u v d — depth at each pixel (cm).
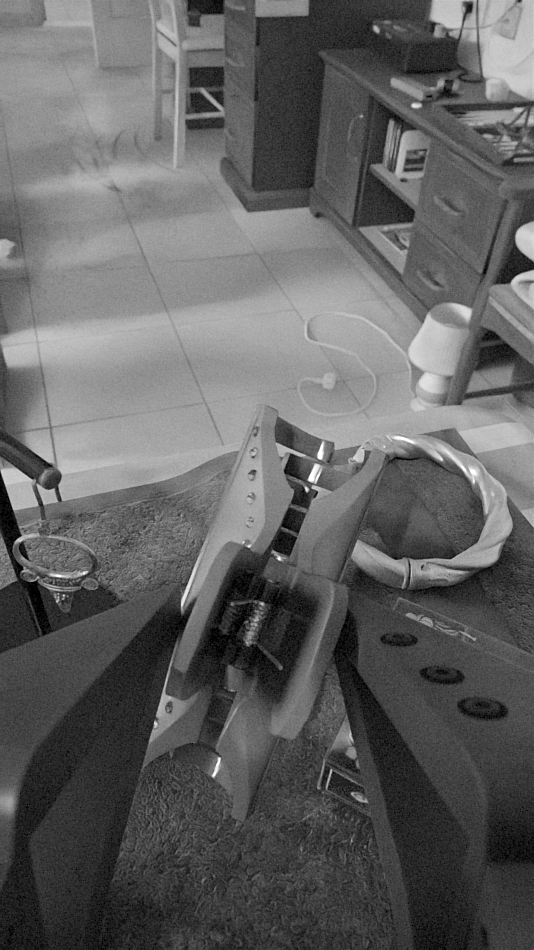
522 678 9.0
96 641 10.3
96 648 10.0
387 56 219.7
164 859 17.0
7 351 189.5
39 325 200.1
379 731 11.4
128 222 254.2
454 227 178.3
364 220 236.0
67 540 14.9
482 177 163.5
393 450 27.5
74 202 264.6
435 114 181.9
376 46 225.7
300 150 257.0
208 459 28.4
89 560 23.7
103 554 23.9
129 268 228.4
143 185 280.6
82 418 170.1
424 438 27.9
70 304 209.5
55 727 7.5
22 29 464.2
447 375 161.5
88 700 8.6
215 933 15.9
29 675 8.8
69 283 218.9
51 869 9.5
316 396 181.3
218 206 268.9
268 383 184.6
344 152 232.9
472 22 217.8
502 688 8.6
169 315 208.0
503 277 174.0
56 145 308.6
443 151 176.7
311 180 266.5
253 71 234.1
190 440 165.9
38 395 175.8
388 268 216.4
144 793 18.1
